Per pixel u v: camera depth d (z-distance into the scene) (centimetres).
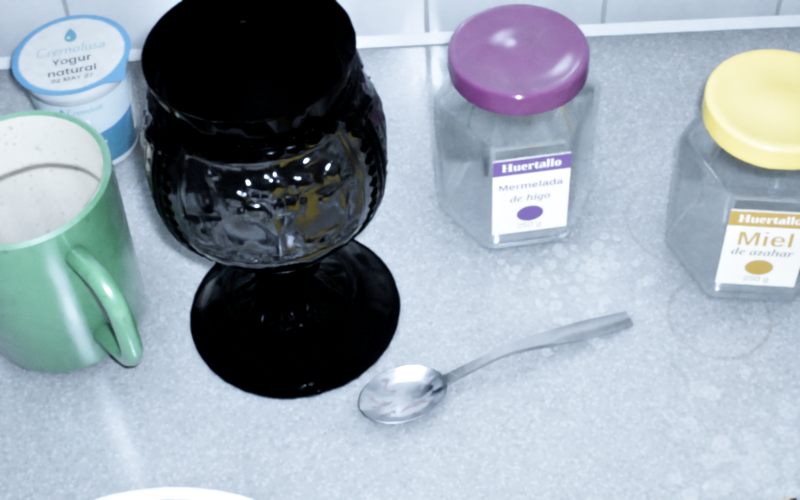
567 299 61.4
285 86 56.7
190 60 53.6
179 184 49.2
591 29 73.3
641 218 64.5
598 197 65.5
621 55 72.3
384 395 58.1
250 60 55.5
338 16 50.7
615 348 59.5
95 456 56.9
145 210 66.3
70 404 58.8
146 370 59.8
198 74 54.7
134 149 69.1
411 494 55.1
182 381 59.3
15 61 64.6
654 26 73.2
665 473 55.2
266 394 58.4
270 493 55.4
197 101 55.7
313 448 56.7
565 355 59.3
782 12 72.9
